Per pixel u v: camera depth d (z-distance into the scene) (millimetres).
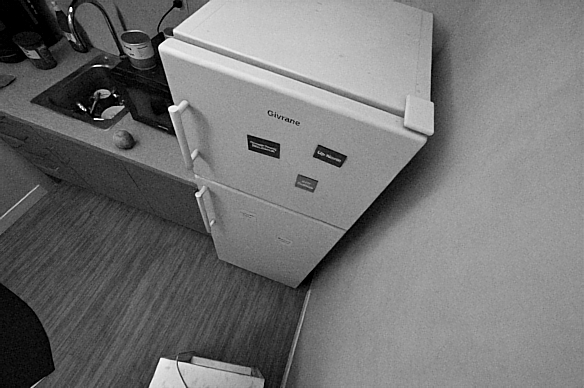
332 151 597
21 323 1482
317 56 582
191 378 975
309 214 876
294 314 1726
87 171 1517
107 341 1498
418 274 544
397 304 583
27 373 1379
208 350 1548
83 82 1348
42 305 1543
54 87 1248
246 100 560
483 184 447
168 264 1769
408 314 527
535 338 283
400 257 651
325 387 832
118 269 1704
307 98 510
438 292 461
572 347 250
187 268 1774
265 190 842
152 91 1001
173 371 978
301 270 1399
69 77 1297
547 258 300
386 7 784
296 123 567
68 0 1263
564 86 364
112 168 1358
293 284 1695
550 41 423
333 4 738
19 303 1529
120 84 1029
